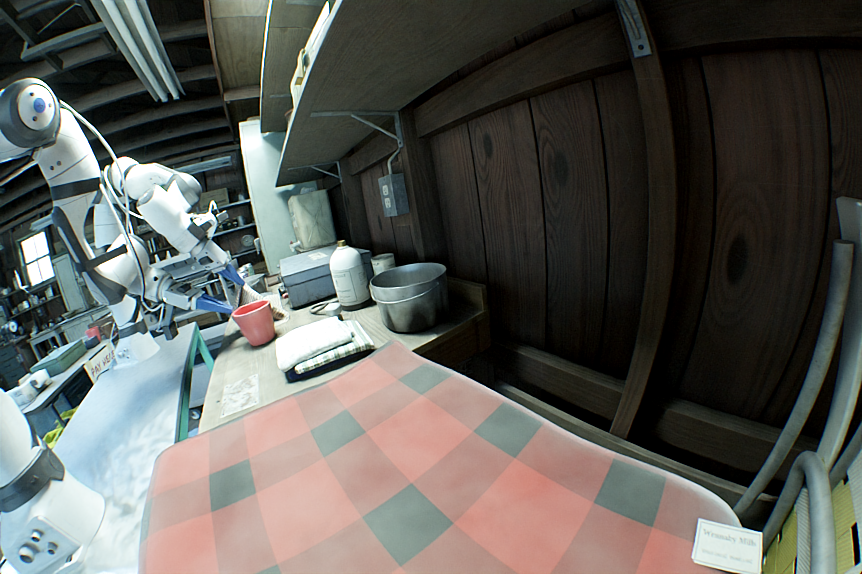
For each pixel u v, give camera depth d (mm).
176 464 135
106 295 285
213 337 1210
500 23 281
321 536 105
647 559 59
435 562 92
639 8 165
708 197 244
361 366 306
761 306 197
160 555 54
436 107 585
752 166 174
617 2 181
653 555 59
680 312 318
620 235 384
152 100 1855
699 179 248
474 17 265
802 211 125
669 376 346
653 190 255
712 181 232
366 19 243
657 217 261
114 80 1188
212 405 339
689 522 66
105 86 1168
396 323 533
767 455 145
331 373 428
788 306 159
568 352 541
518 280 611
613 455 135
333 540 103
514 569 80
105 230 458
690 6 130
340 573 82
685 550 52
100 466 163
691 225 277
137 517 122
